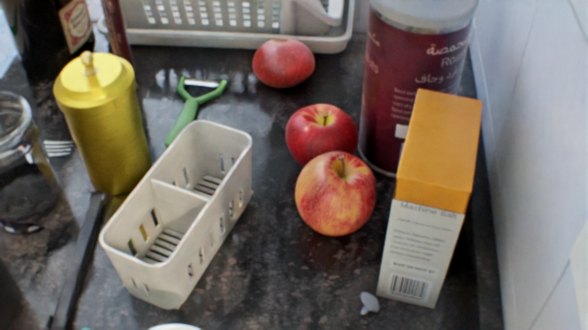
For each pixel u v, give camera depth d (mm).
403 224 481
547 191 393
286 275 583
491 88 589
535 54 439
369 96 618
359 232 616
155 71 801
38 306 561
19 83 796
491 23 602
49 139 718
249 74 791
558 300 350
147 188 572
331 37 829
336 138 622
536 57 436
